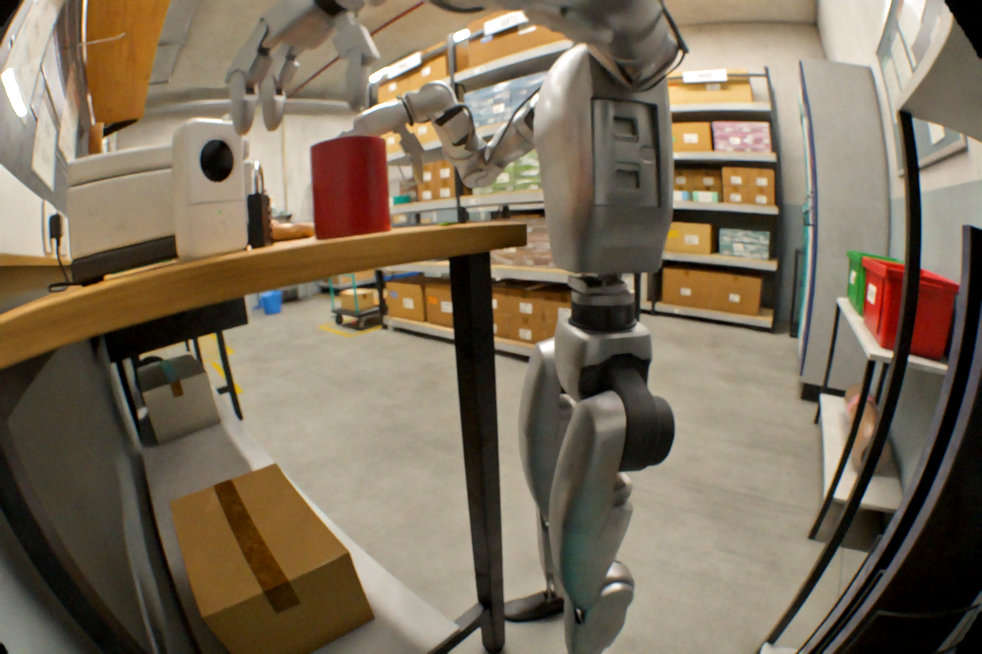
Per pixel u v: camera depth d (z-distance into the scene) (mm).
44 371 405
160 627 476
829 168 1355
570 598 510
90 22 399
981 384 149
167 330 1163
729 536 988
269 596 470
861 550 714
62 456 390
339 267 333
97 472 591
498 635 719
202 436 1293
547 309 2432
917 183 272
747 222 3174
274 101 310
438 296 3060
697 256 3154
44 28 132
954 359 213
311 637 527
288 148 5053
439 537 1152
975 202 332
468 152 617
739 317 3013
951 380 216
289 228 601
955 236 494
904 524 267
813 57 2132
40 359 297
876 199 1207
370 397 2198
